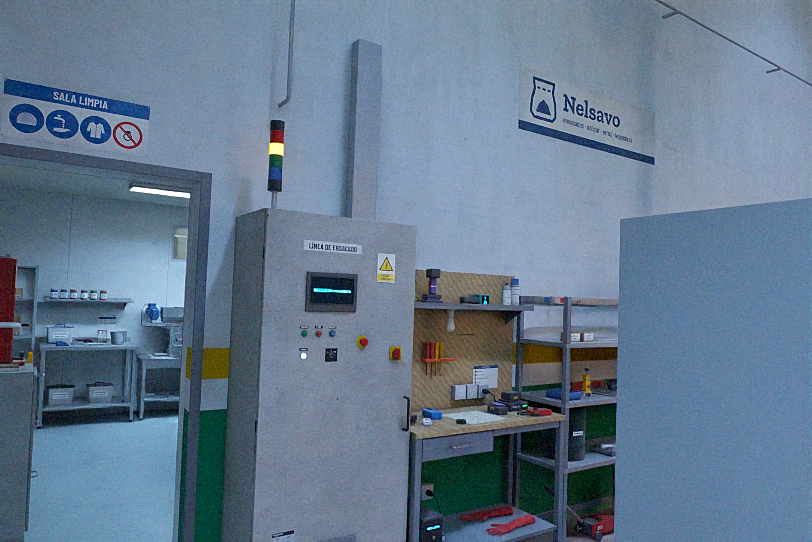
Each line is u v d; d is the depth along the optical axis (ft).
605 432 14.499
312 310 8.505
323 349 8.621
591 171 14.380
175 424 21.951
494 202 12.541
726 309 4.088
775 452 3.768
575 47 14.135
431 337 11.456
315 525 8.494
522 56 13.106
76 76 8.138
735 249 4.058
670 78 16.413
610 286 14.713
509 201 12.791
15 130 7.716
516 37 13.011
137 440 19.417
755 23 19.326
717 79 17.860
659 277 4.538
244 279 8.832
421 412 11.145
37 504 13.374
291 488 8.297
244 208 9.460
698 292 4.266
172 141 8.850
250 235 8.707
